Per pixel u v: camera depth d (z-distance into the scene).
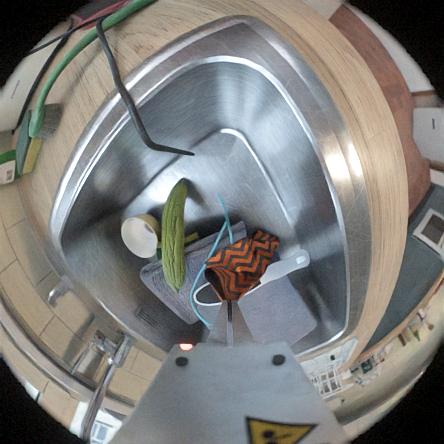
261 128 0.149
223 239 0.240
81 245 0.206
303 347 0.218
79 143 0.090
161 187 0.279
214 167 0.257
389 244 0.102
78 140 0.089
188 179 0.269
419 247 0.509
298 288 0.349
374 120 0.061
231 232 0.248
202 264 0.249
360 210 0.092
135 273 0.301
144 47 0.057
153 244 0.306
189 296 0.272
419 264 0.441
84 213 0.166
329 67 0.052
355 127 0.070
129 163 0.155
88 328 0.198
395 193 0.081
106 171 0.130
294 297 0.252
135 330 0.224
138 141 0.126
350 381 0.458
